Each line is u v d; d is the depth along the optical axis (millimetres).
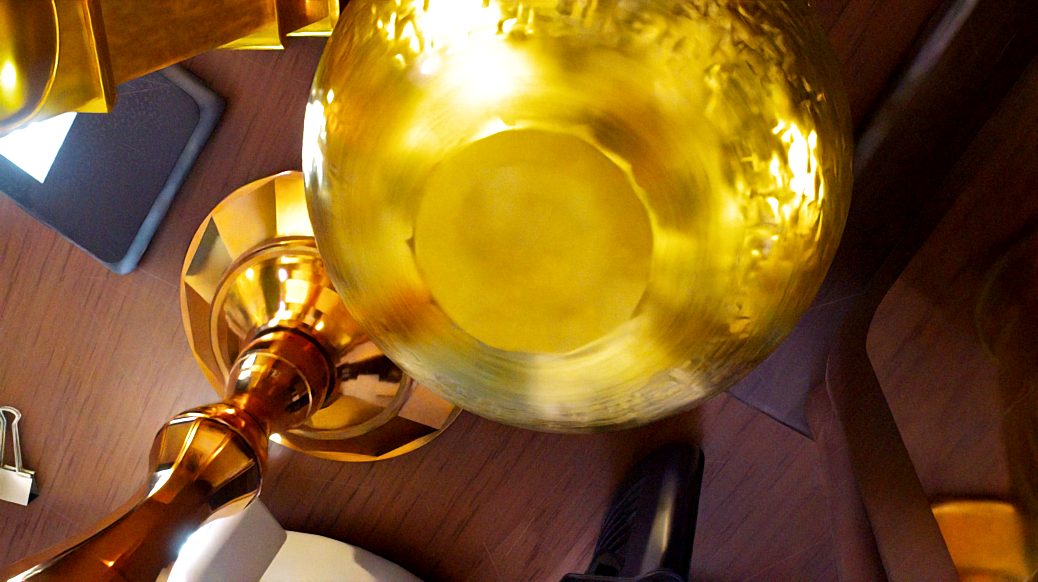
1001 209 220
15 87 165
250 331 314
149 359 366
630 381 173
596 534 361
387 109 163
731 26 160
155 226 338
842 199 179
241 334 318
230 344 324
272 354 294
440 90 159
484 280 166
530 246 163
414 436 351
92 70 188
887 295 252
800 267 173
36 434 388
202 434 254
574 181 156
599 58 154
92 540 214
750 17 162
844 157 177
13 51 163
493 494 362
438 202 161
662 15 156
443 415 346
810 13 178
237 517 349
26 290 364
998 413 188
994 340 200
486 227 162
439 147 159
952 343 214
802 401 308
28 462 394
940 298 227
